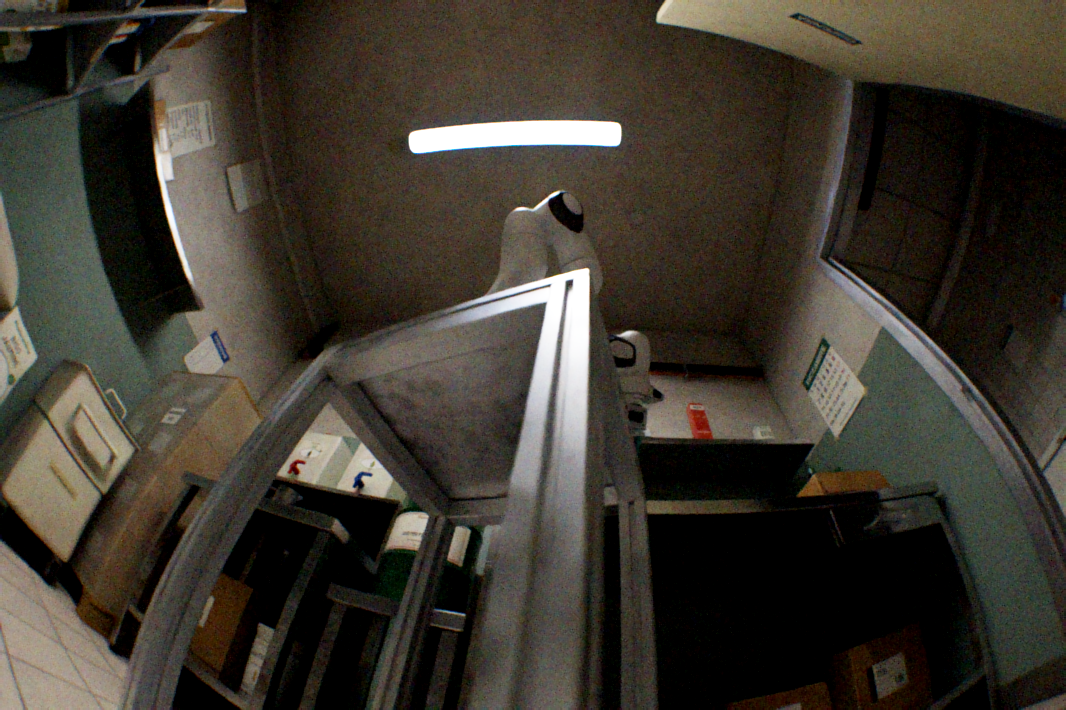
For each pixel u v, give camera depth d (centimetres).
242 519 26.1
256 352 194.5
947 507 68.6
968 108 102.4
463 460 55.9
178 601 16.3
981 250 144.0
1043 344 88.6
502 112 180.3
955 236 171.1
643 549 45.8
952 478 69.0
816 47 77.1
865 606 95.1
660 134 181.0
